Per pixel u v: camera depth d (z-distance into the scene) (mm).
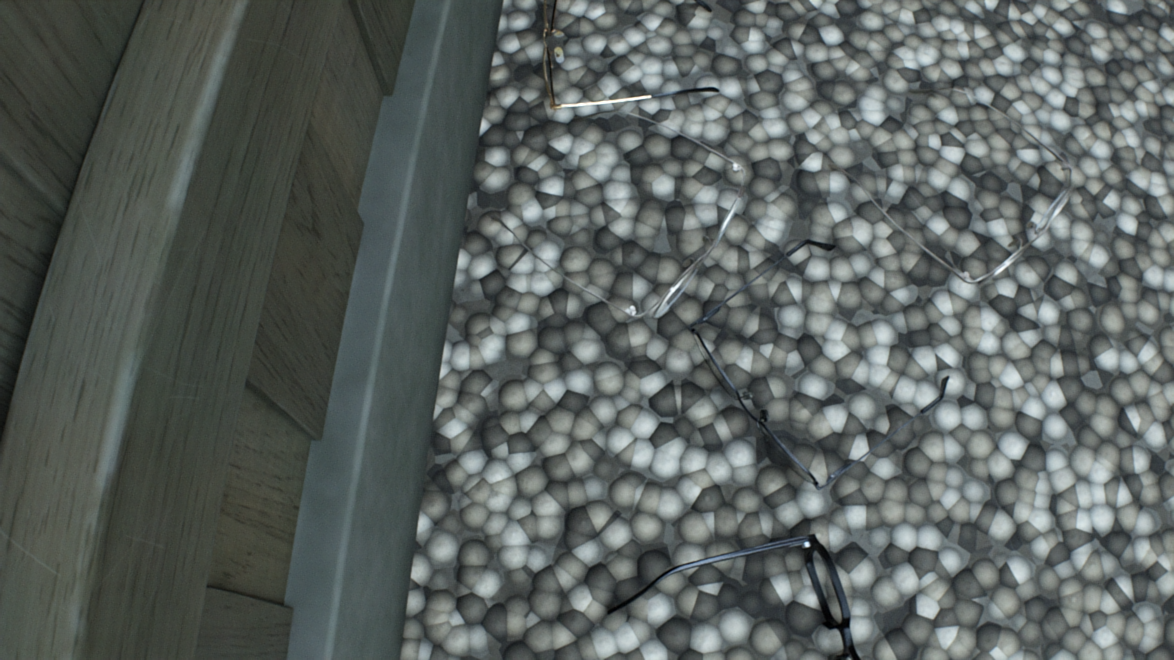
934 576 587
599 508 608
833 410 629
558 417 631
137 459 217
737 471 615
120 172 233
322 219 439
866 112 713
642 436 625
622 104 718
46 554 197
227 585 367
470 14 633
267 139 282
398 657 568
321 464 464
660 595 588
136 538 218
